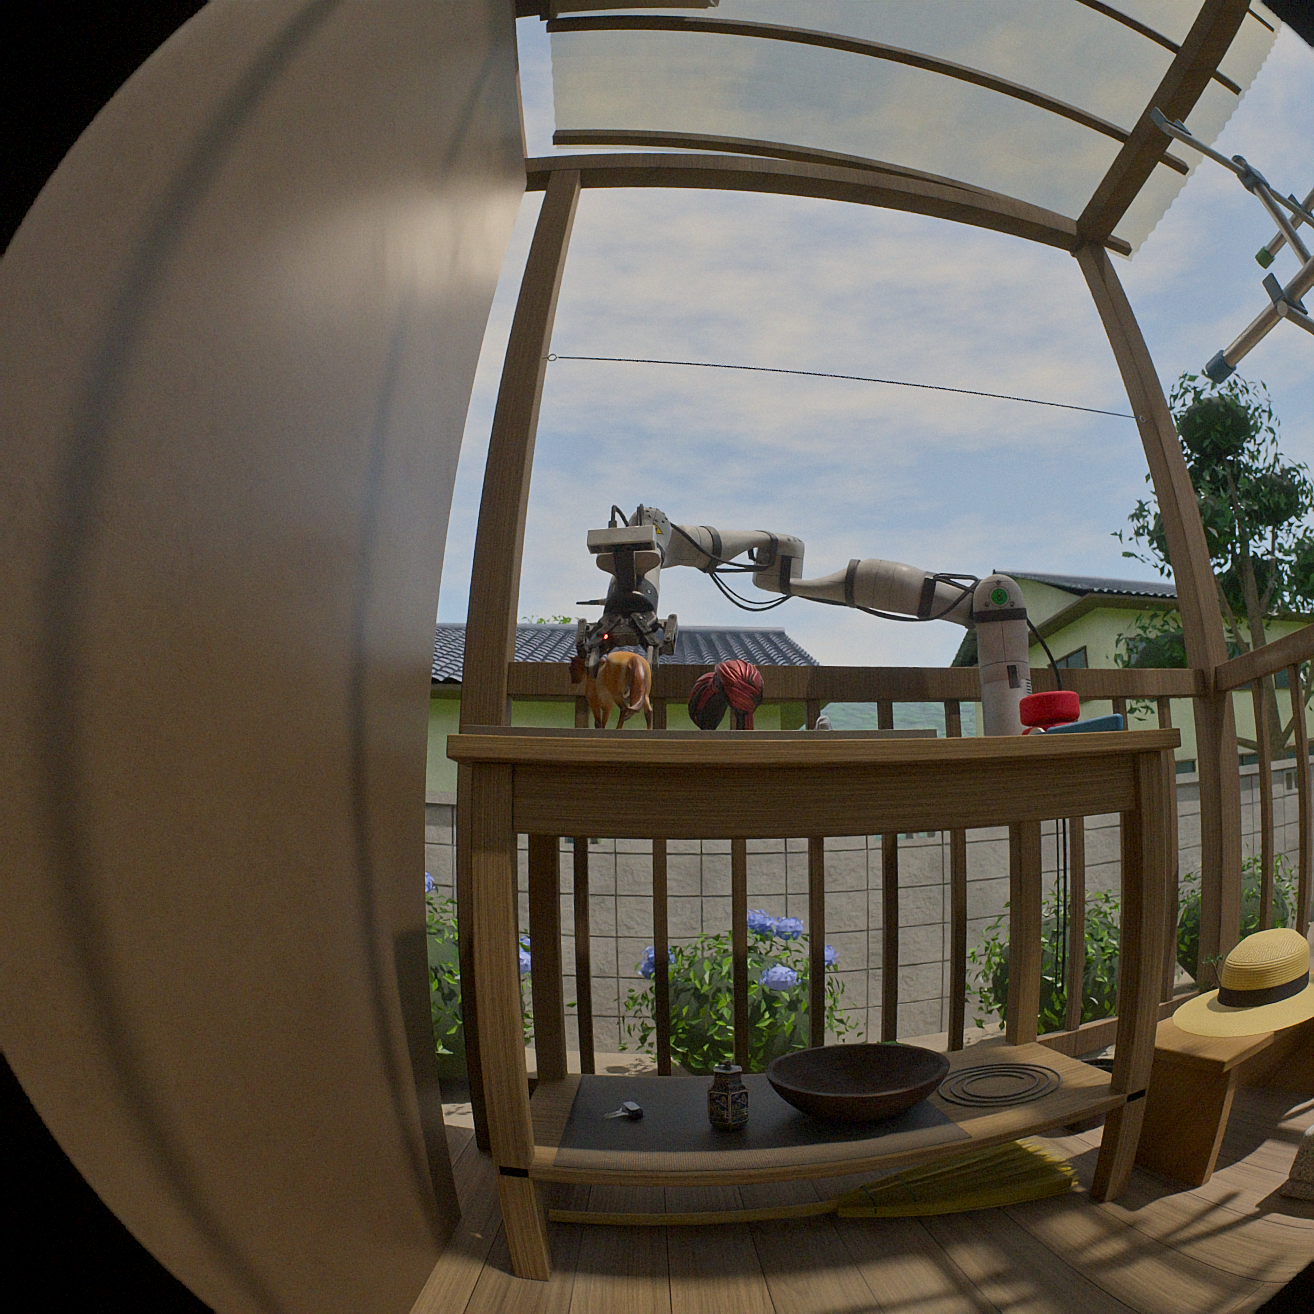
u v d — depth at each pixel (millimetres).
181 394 306
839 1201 811
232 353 358
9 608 165
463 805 1151
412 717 830
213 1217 201
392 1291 404
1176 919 1249
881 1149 694
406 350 714
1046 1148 916
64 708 216
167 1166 185
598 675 916
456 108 665
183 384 306
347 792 618
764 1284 607
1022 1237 629
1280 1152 540
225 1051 319
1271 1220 362
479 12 595
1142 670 1372
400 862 757
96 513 239
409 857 791
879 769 794
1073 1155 856
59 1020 148
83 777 230
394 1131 583
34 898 162
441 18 491
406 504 781
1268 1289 167
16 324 115
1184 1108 692
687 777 771
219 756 387
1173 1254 428
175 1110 229
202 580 364
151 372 267
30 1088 70
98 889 227
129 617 281
